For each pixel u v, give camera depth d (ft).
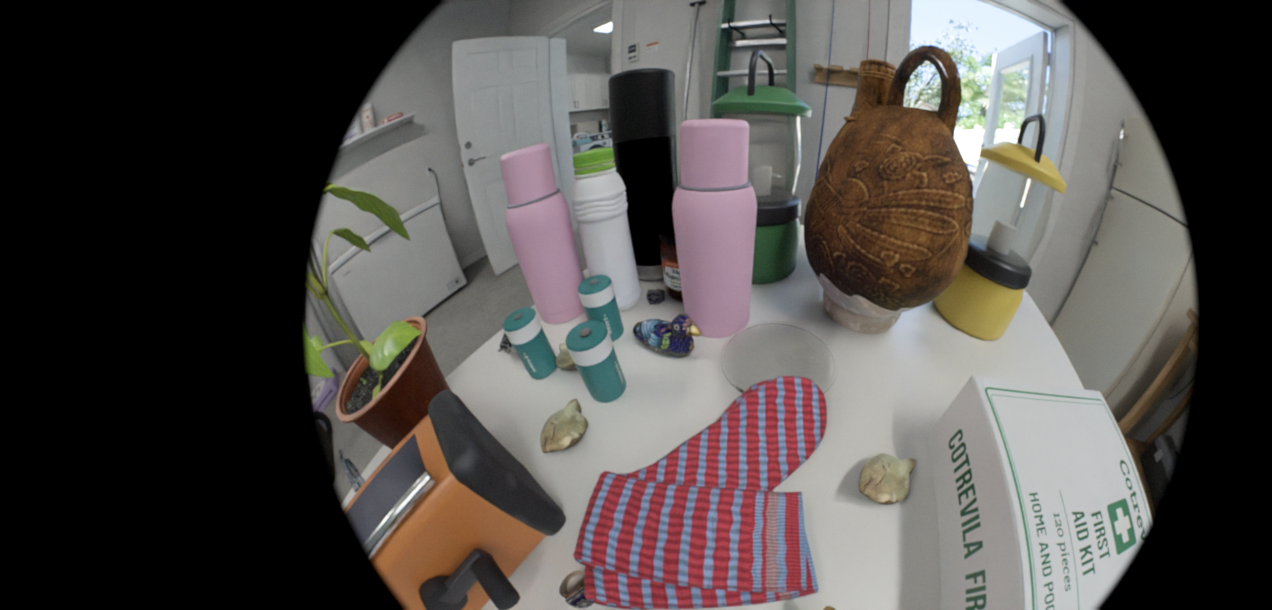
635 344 0.875
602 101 13.603
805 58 3.615
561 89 5.840
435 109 3.581
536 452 0.550
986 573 0.253
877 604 0.342
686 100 4.394
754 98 0.751
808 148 4.629
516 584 0.298
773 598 0.361
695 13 3.404
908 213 0.581
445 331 4.289
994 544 0.271
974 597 0.245
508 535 0.300
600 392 0.662
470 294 5.478
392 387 0.295
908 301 0.725
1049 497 0.263
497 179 5.227
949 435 0.530
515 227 0.682
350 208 2.131
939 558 0.393
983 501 0.345
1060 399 0.421
